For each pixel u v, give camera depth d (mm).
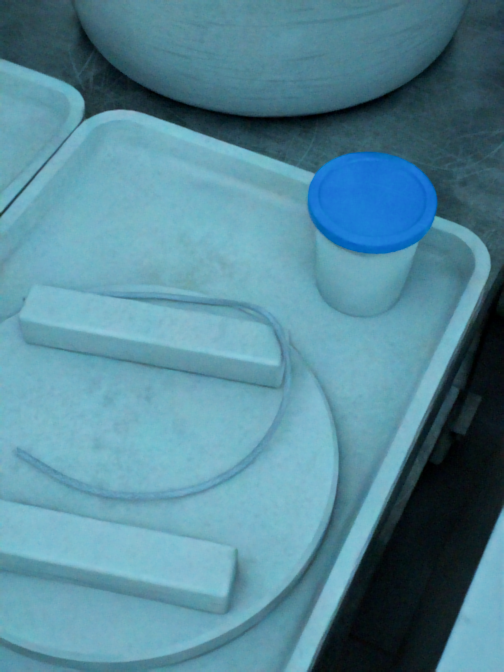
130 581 533
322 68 766
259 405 620
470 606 540
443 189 780
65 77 846
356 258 633
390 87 822
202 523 575
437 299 694
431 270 708
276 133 812
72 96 772
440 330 672
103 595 550
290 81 774
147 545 539
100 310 626
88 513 577
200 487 583
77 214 733
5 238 696
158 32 755
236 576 557
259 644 557
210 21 725
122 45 799
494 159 799
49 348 641
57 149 741
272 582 556
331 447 604
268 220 732
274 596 554
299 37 733
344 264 642
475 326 724
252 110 804
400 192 639
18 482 587
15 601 547
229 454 600
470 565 906
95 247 715
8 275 699
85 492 584
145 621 542
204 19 725
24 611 544
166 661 543
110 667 539
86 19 823
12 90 794
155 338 615
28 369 632
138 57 797
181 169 758
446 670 520
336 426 635
